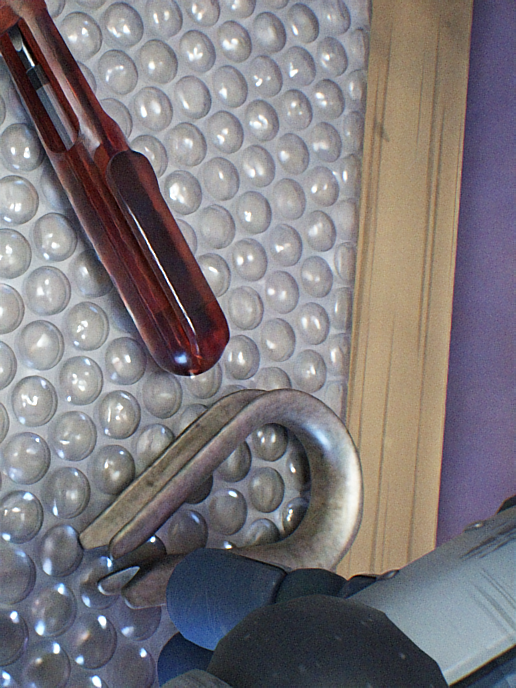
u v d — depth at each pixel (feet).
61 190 0.530
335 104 0.631
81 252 0.531
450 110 0.681
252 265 0.584
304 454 0.584
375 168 0.641
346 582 0.342
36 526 0.499
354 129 0.636
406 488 0.618
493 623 0.210
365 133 0.640
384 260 0.634
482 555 0.226
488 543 0.231
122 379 0.533
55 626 0.497
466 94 0.693
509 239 0.674
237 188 0.586
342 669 0.197
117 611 0.514
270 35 0.613
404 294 0.638
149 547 0.528
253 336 0.578
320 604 0.219
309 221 0.609
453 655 0.205
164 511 0.477
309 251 0.606
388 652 0.201
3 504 0.492
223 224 0.578
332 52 0.636
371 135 0.643
